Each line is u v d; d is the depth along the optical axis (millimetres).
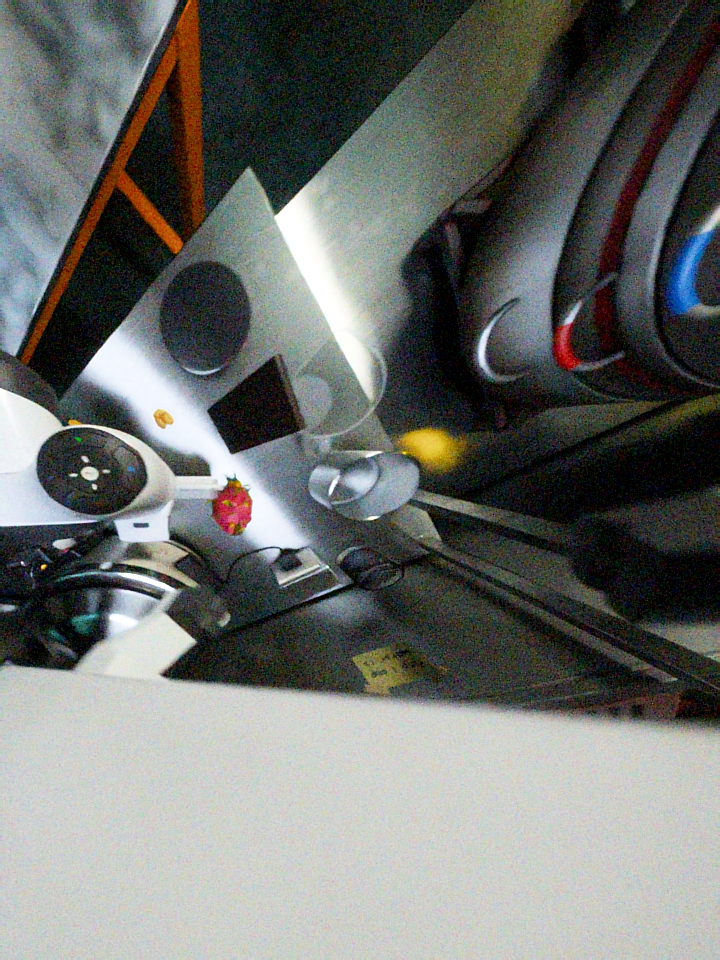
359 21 550
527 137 337
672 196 204
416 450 582
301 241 401
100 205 345
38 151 305
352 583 651
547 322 304
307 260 413
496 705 335
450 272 379
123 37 260
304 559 525
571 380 339
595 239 246
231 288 289
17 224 340
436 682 394
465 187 363
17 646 598
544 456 576
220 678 674
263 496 505
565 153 255
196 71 306
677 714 1139
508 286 318
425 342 467
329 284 428
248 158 661
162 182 691
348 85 594
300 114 620
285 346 362
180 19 260
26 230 343
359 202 376
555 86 315
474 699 352
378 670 457
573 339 299
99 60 268
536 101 321
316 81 593
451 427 550
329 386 389
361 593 610
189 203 461
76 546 445
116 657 68
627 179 219
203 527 557
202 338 317
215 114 625
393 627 500
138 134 313
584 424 534
